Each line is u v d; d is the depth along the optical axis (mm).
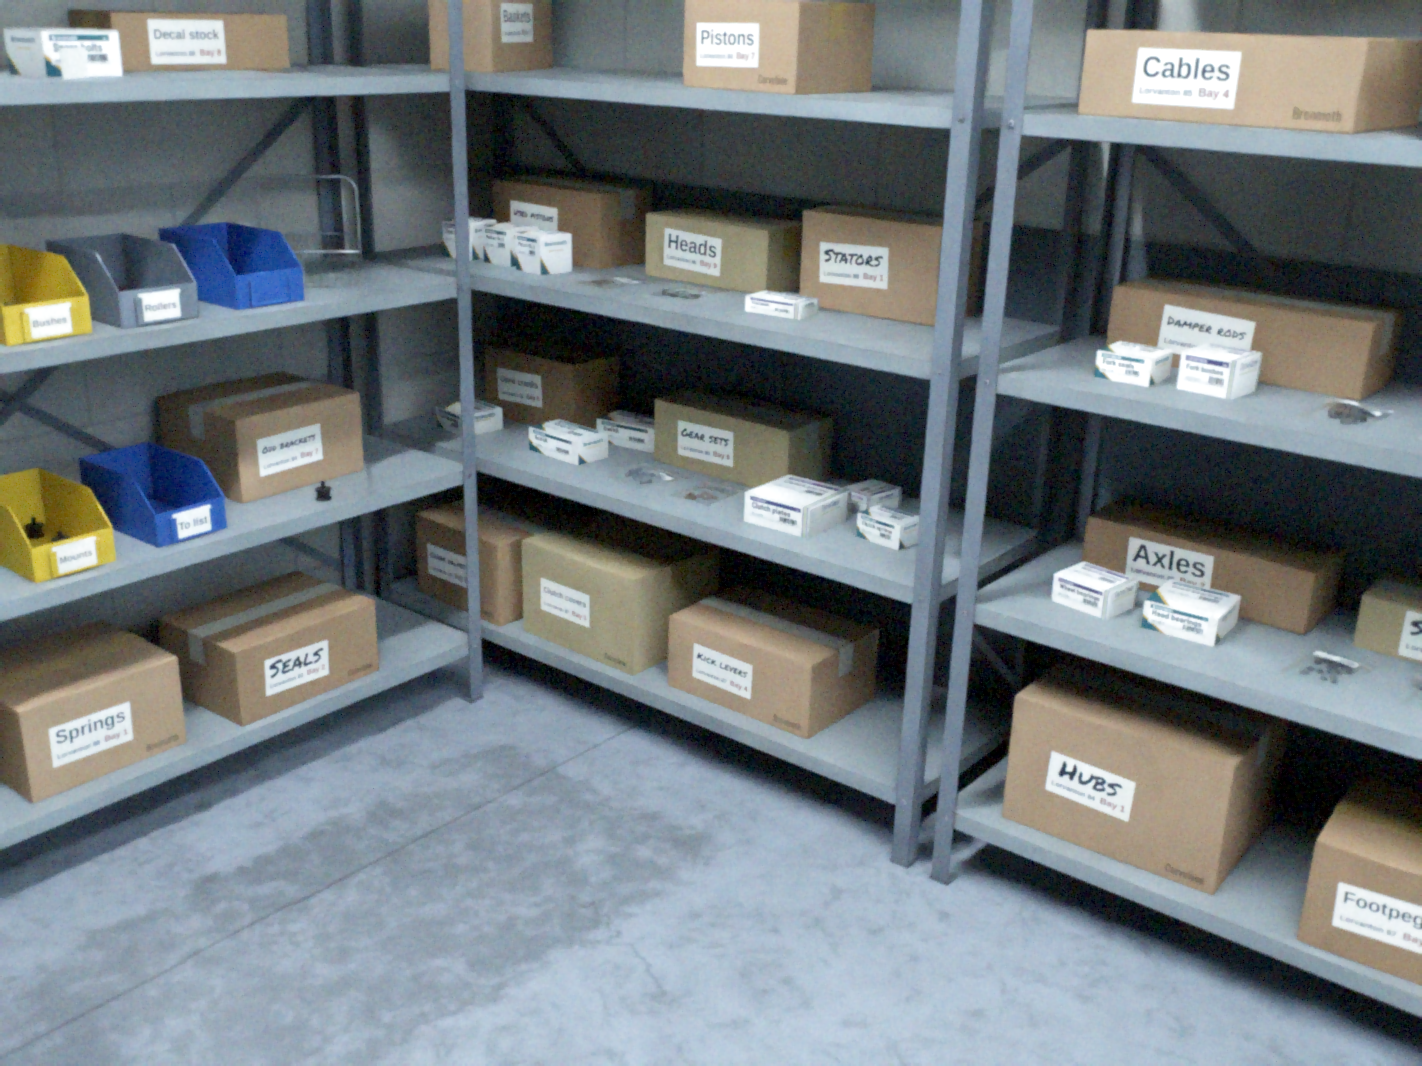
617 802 2848
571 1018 2236
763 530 2745
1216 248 2467
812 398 3087
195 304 2503
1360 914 2156
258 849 2655
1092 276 2620
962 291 2304
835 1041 2204
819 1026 2235
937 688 3031
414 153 3312
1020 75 2132
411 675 3071
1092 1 2474
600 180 3310
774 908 2526
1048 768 2464
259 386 2985
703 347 3242
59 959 2337
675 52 3084
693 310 2700
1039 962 2403
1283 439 2027
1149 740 2333
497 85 2815
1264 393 2215
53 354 2288
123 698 2588
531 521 3348
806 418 2983
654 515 2841
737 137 3038
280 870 2593
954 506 2930
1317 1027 2267
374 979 2312
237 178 2952
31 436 2759
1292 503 2495
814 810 2841
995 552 2667
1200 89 2023
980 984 2344
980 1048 2198
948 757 2533
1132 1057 2189
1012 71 2139
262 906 2489
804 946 2426
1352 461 1976
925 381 2899
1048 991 2332
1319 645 2307
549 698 3267
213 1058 2130
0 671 2578
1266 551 2393
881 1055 2177
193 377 3002
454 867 2618
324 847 2668
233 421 2747
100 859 2610
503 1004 2263
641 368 3377
